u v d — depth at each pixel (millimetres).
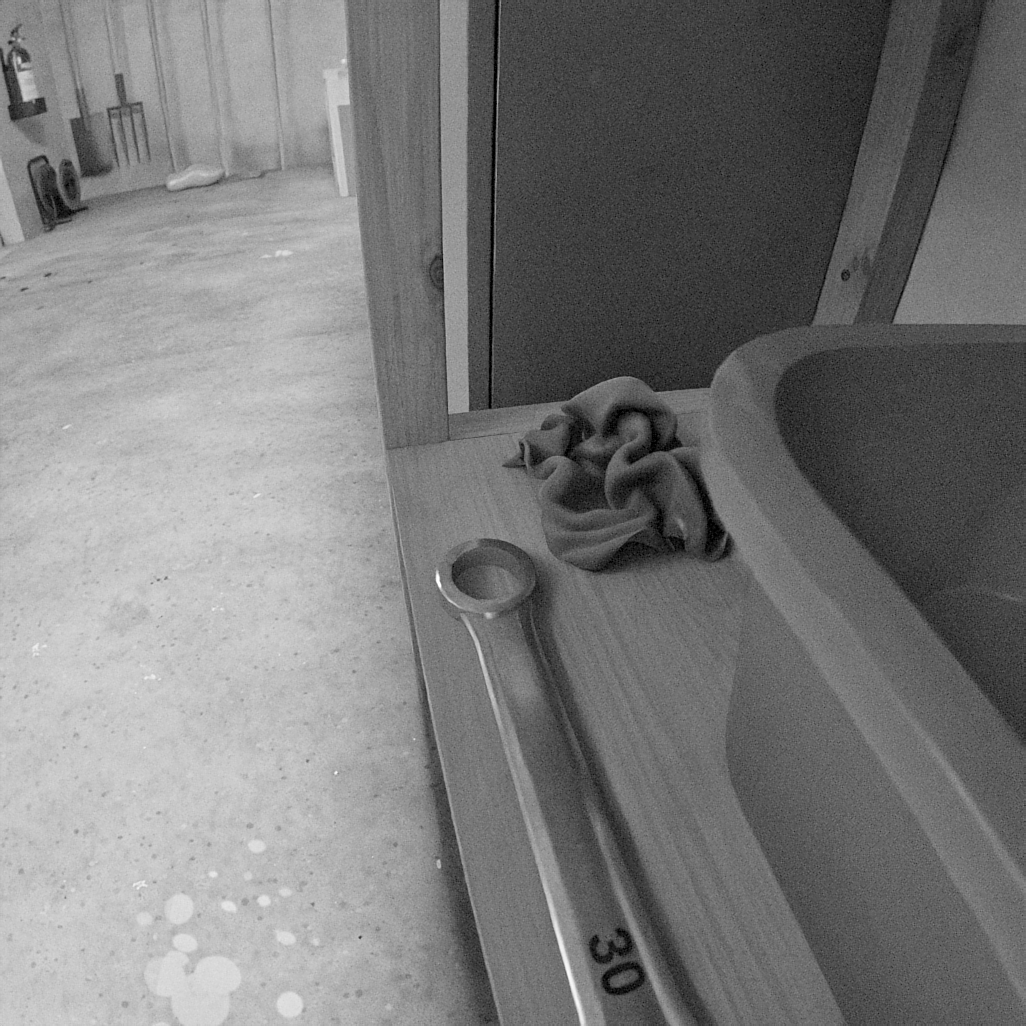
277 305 1330
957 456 239
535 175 377
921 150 330
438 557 313
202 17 2110
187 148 2531
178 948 386
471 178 370
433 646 271
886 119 334
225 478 843
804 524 118
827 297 436
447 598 276
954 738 80
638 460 345
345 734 556
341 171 2112
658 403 352
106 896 407
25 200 1959
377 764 535
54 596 653
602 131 367
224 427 943
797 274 480
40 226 2099
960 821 74
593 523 311
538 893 190
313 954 400
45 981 341
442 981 393
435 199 290
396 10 225
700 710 249
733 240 445
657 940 177
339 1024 360
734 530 132
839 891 144
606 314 463
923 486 242
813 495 126
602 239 420
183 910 411
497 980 167
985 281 335
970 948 91
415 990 386
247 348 1161
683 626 284
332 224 1859
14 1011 315
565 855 193
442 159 449
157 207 2201
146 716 548
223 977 375
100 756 507
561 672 263
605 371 498
